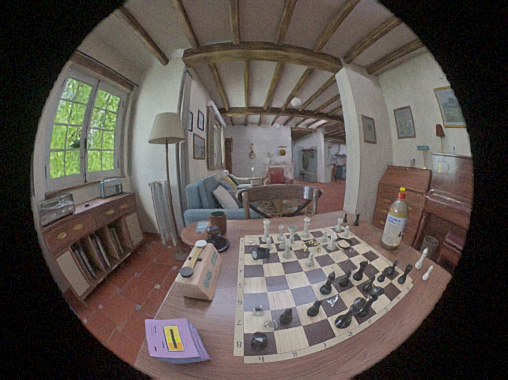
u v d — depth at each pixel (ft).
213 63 5.043
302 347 0.300
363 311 0.376
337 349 0.194
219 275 1.013
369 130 4.463
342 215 2.153
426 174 2.149
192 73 5.316
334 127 16.328
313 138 21.826
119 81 2.847
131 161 4.797
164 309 0.529
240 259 1.259
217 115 11.234
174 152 4.867
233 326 0.509
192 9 1.440
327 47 3.498
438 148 1.489
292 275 0.984
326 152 19.760
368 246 1.117
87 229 1.531
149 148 4.775
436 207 1.278
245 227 2.012
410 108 2.620
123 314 1.020
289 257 1.236
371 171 4.762
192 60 4.122
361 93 4.205
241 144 18.927
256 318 0.579
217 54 4.046
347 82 4.250
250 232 1.851
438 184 1.411
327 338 0.312
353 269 0.865
